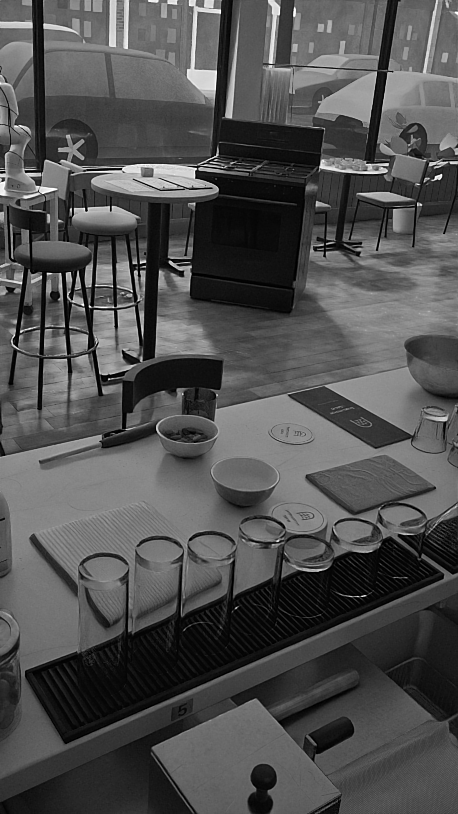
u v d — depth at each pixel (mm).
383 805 1121
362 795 1136
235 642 1052
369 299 6191
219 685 1005
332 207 8580
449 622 1629
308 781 825
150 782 867
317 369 4814
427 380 1822
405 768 1184
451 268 7255
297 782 823
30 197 4982
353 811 1111
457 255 7727
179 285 6130
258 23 7223
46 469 1430
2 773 856
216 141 7634
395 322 5735
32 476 1405
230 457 1416
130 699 955
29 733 905
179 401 4253
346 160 7409
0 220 5644
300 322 5570
